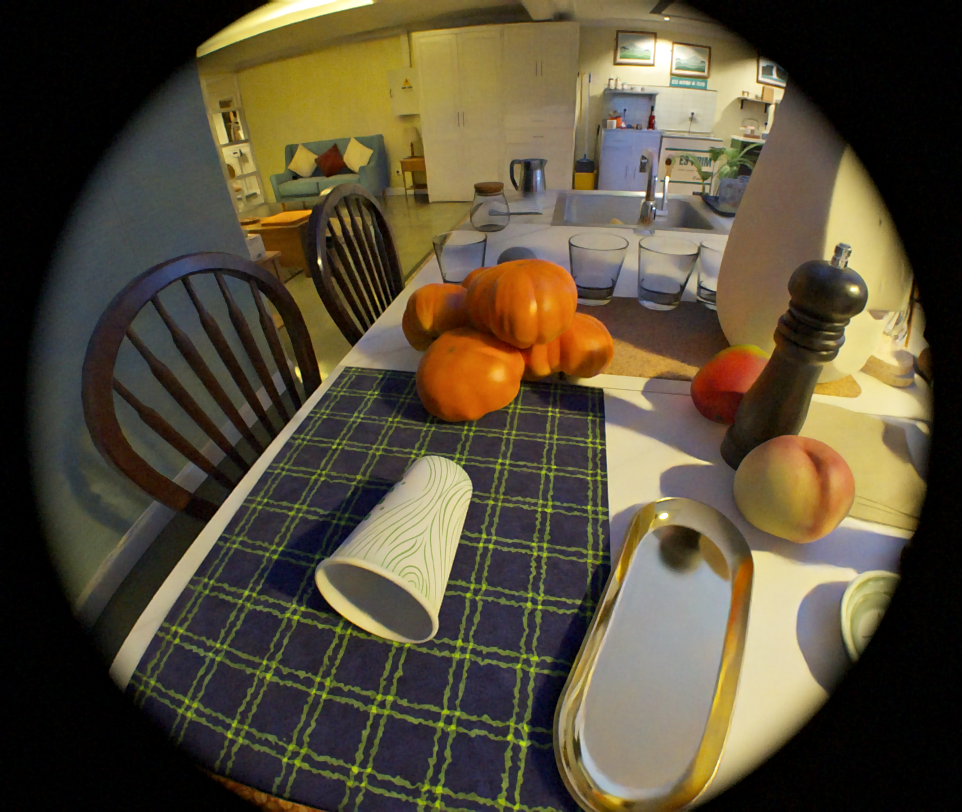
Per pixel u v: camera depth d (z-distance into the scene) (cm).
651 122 476.3
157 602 26.8
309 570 28.6
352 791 18.0
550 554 28.9
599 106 490.4
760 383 30.5
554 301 35.0
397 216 499.7
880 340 45.5
